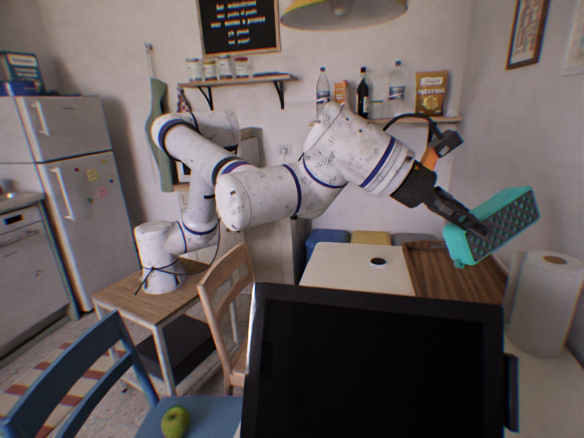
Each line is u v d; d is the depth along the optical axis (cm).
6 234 174.3
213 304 229.4
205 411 98.2
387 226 231.0
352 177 53.3
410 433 42.4
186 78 230.8
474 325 42.1
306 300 48.0
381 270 114.8
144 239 133.2
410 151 52.2
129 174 272.3
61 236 202.8
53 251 200.8
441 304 43.4
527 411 61.3
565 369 70.1
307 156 56.1
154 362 146.1
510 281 80.6
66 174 200.8
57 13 238.6
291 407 46.6
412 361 43.4
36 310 191.7
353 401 44.6
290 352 47.6
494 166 132.1
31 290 188.4
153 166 263.5
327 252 130.7
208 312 106.4
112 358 153.0
